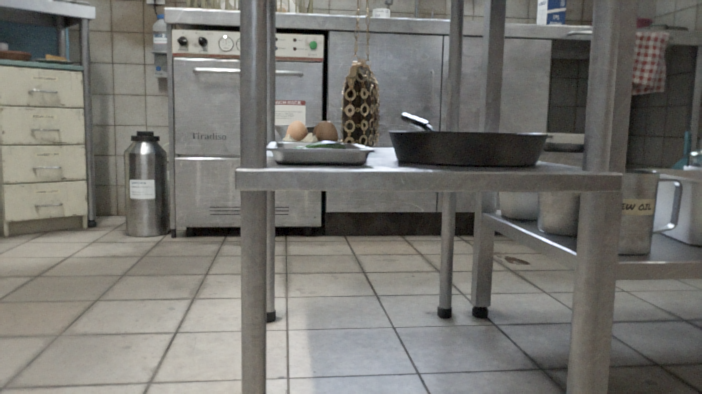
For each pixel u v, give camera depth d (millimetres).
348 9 2830
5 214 2244
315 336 1261
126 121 2768
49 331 1259
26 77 2245
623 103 836
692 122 2500
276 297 1540
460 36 1316
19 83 2230
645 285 1735
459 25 1312
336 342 1229
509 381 1056
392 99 2300
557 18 2559
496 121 1342
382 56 2274
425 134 772
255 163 663
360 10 2838
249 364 693
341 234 2418
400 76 2293
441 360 1145
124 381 1025
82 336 1234
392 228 2443
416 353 1178
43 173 2324
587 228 729
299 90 2262
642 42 2331
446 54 2304
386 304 1499
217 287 1622
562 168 768
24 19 2541
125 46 2724
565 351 1205
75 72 2370
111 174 2790
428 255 2082
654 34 2321
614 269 868
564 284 1728
